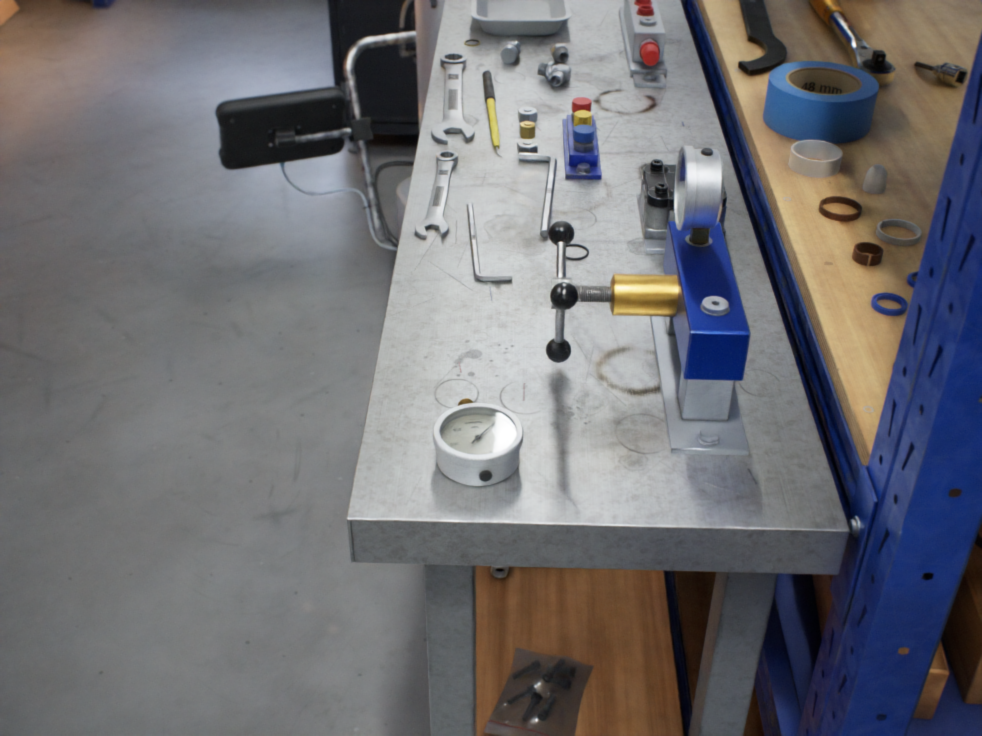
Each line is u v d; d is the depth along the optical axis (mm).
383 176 3214
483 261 1114
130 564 1997
